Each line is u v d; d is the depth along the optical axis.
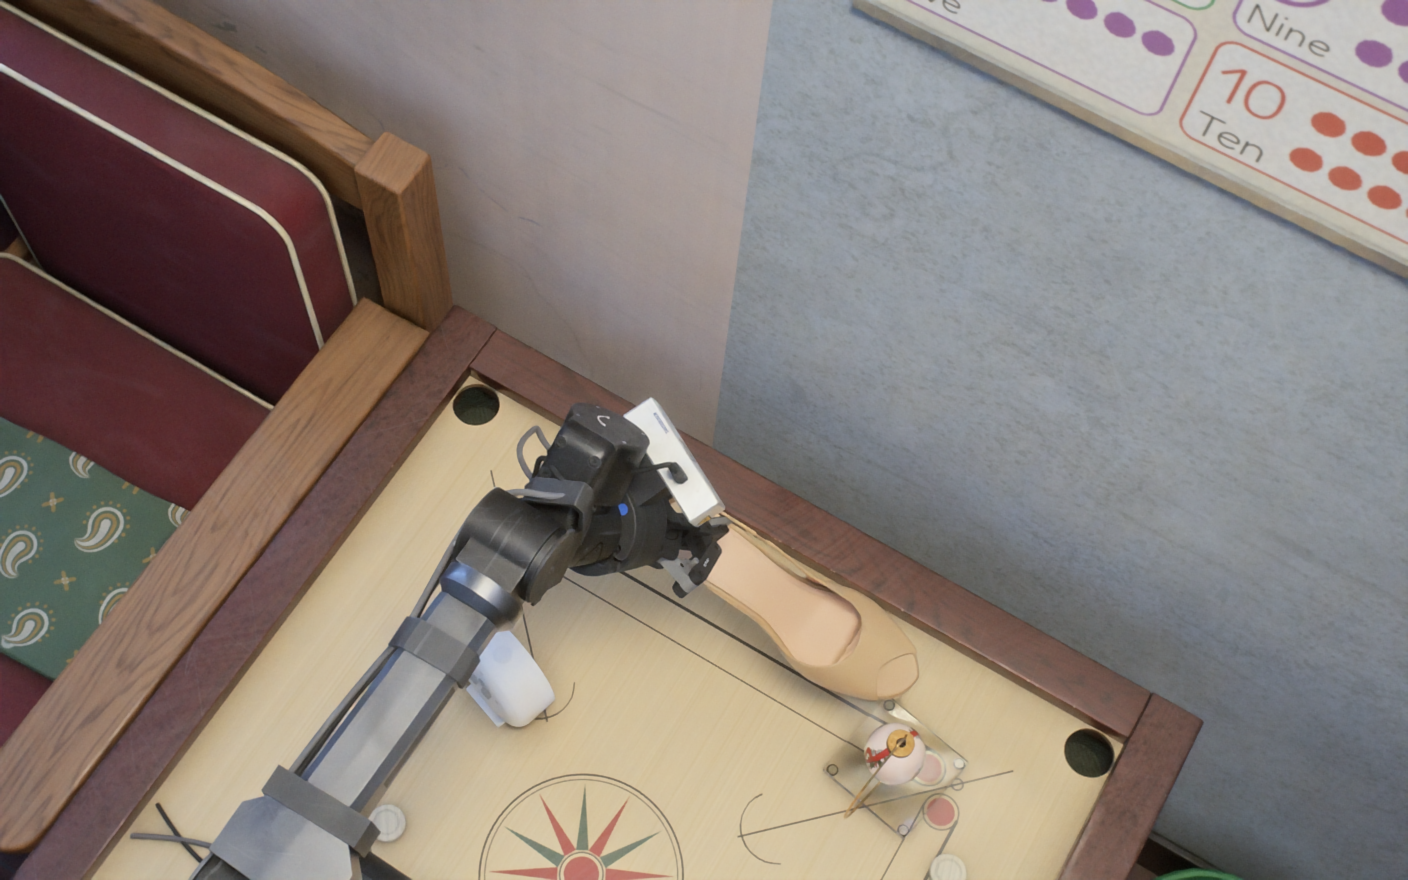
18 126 1.630
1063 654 1.517
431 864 1.439
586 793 1.469
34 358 1.871
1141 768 1.476
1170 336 1.225
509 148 1.520
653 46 1.280
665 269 1.543
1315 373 1.171
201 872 1.009
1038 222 1.201
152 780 1.441
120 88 1.570
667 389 1.741
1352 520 1.285
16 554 1.759
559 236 1.602
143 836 1.435
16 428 1.815
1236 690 1.601
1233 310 1.164
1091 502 1.469
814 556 1.548
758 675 1.519
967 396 1.439
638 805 1.466
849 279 1.392
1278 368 1.188
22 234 1.939
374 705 1.044
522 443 1.213
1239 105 1.006
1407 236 1.019
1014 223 1.217
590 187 1.498
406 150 1.505
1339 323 1.117
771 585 1.396
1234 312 1.165
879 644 1.385
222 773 1.465
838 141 1.251
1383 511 1.255
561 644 1.525
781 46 1.198
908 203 1.266
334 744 1.033
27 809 1.480
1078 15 1.018
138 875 1.426
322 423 1.645
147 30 1.521
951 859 1.448
